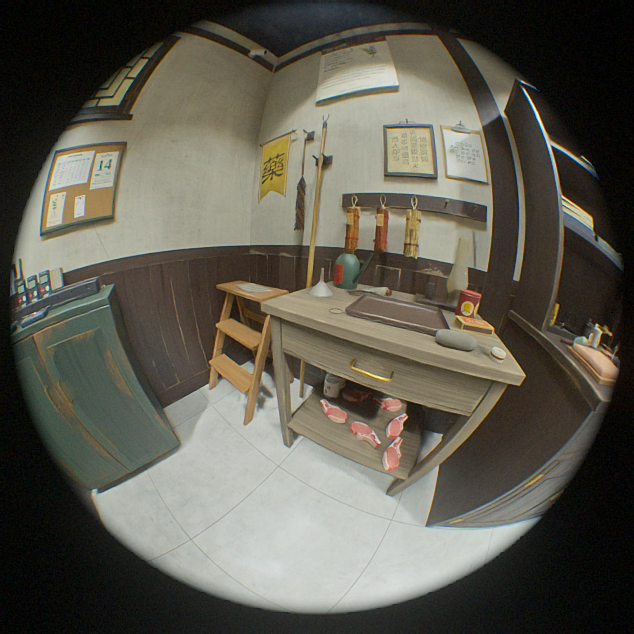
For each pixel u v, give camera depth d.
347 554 0.194
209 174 0.744
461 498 0.223
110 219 0.370
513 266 0.415
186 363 0.911
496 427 0.304
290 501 0.445
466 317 0.415
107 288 0.378
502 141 0.240
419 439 0.554
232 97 0.551
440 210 0.531
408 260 0.676
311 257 0.839
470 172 0.405
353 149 0.639
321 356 0.431
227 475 0.509
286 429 0.654
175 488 0.336
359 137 0.600
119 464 0.212
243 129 0.766
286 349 0.501
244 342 0.846
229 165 0.824
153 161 0.436
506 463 0.161
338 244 0.830
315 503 0.444
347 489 0.511
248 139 0.838
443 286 0.620
